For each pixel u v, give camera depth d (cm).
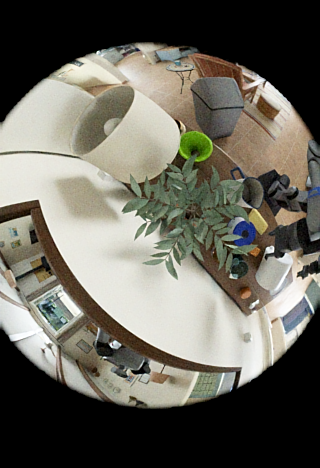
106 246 25.4
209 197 21.0
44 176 22.1
